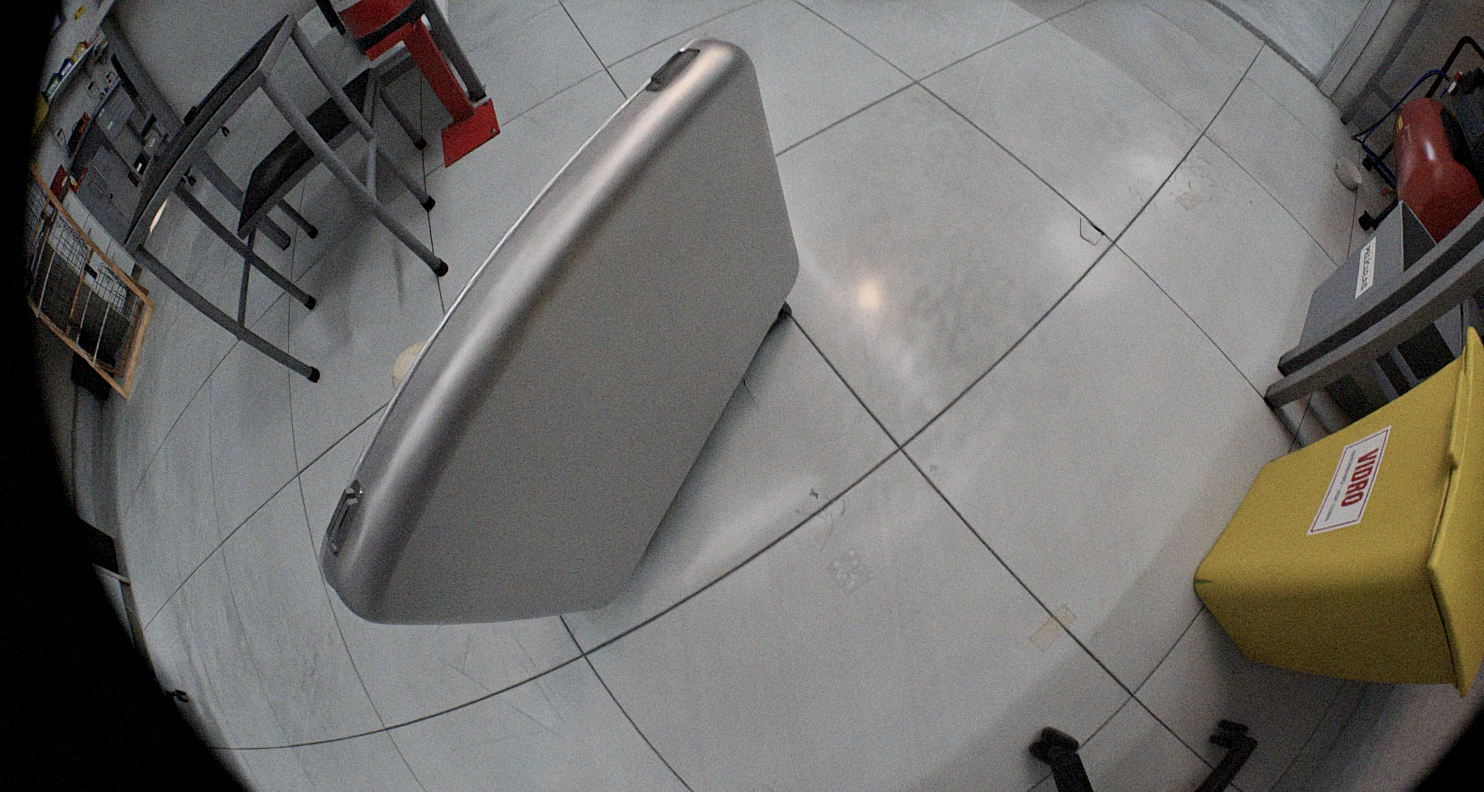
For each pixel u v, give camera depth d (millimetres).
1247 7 1233
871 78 853
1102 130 790
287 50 1372
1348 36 810
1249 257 637
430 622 149
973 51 910
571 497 262
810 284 622
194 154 202
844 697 350
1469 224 192
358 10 427
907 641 385
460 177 741
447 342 181
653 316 303
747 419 525
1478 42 351
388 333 562
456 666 313
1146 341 566
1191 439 485
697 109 279
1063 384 540
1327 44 1200
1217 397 512
